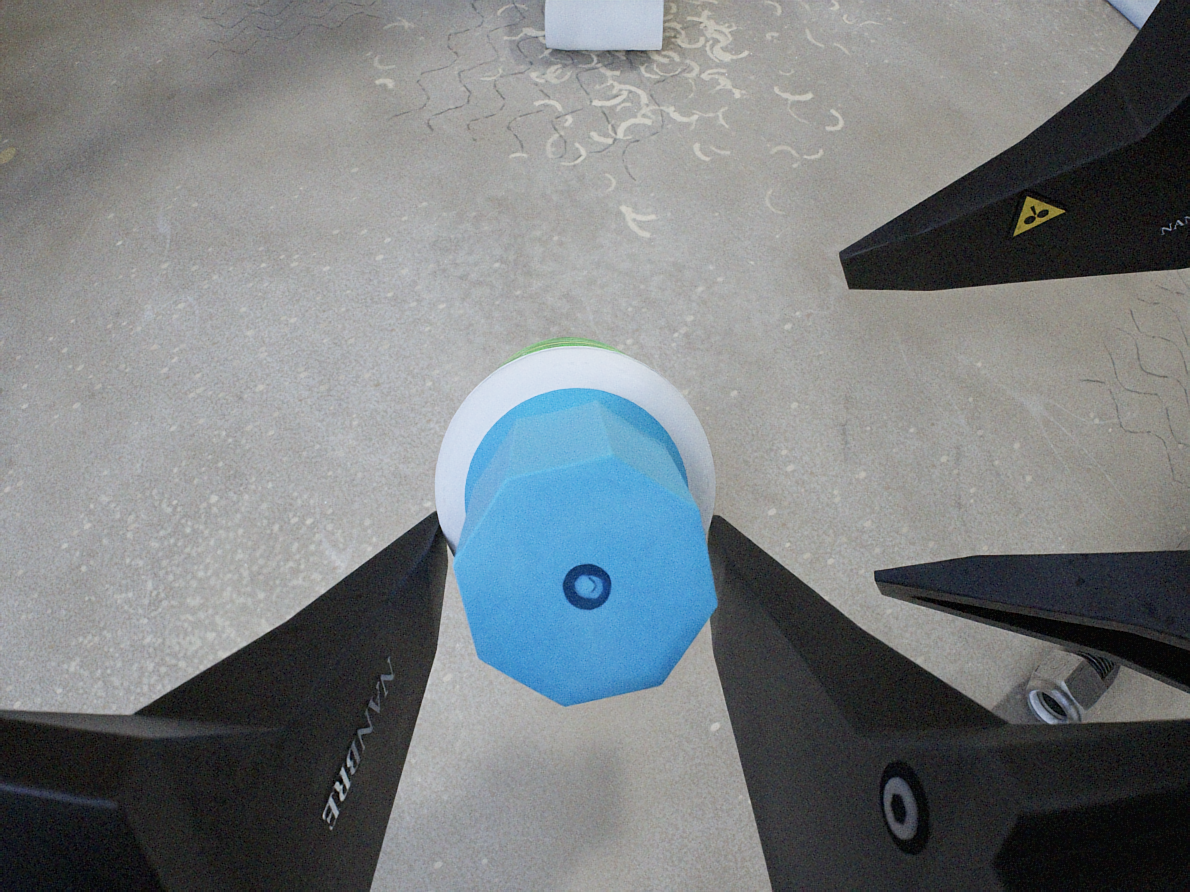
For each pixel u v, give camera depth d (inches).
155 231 11.65
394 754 3.95
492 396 4.40
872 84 13.98
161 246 11.52
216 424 10.28
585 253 11.79
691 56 13.95
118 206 11.86
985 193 4.82
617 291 11.52
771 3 14.85
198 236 11.63
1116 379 11.43
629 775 8.70
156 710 2.75
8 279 11.16
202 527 9.65
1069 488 10.55
